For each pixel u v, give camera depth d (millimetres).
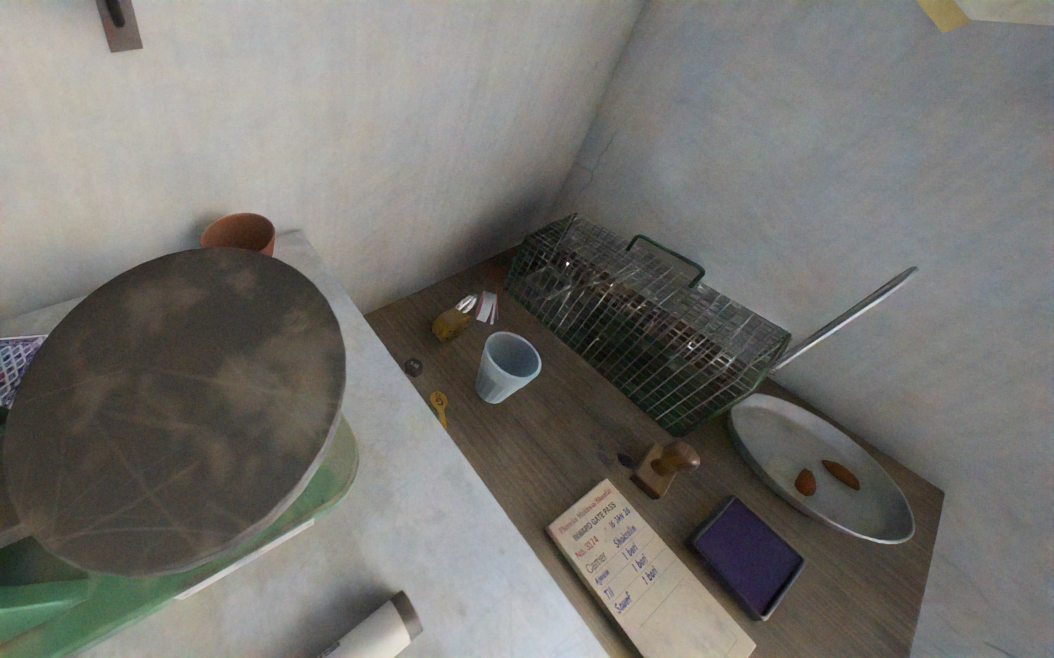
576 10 443
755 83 419
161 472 102
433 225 563
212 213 365
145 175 310
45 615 131
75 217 300
